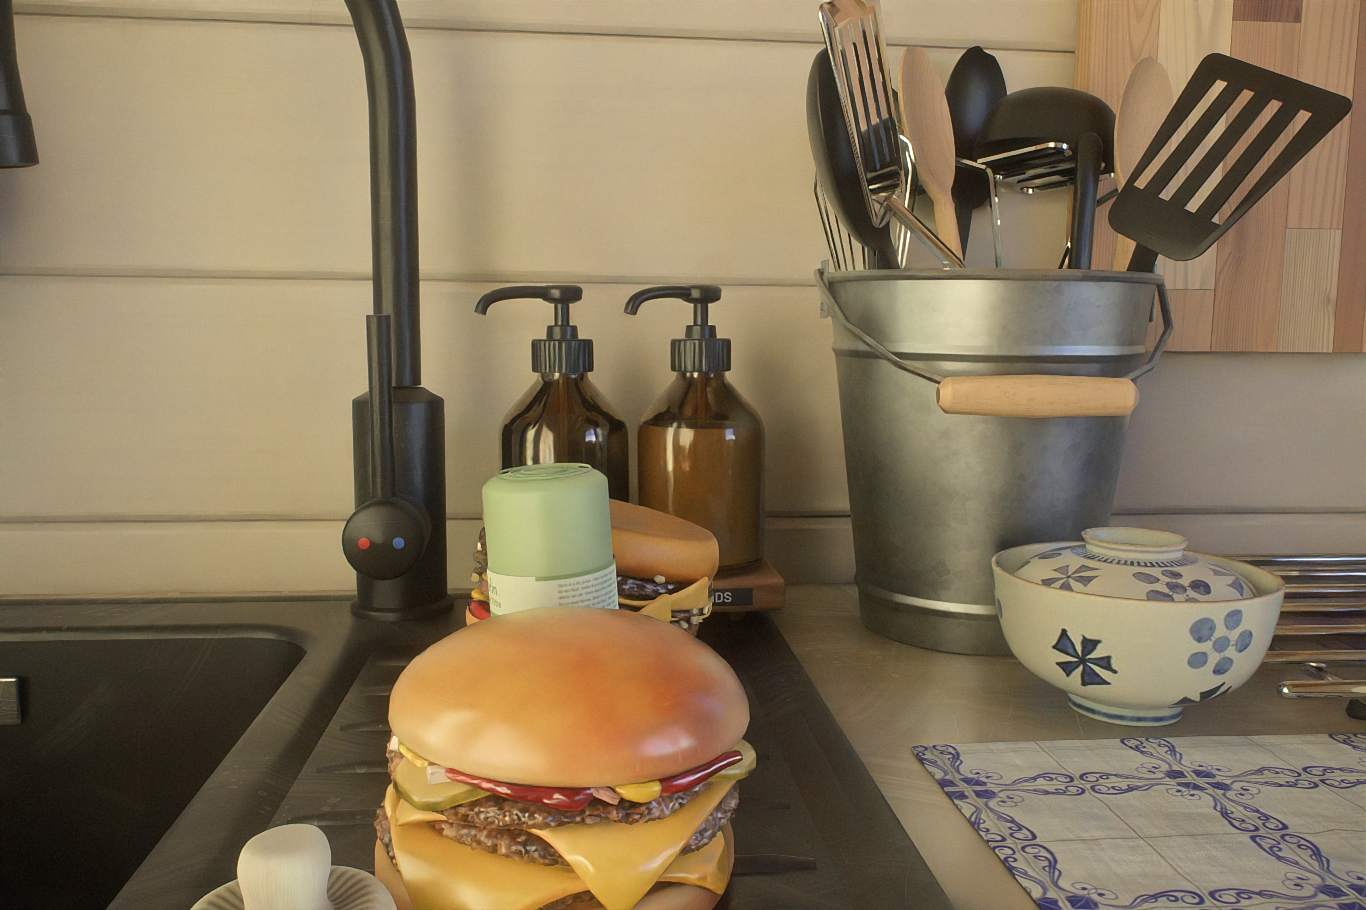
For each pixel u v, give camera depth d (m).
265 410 0.666
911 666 0.542
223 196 0.649
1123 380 0.512
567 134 0.664
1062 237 0.702
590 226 0.672
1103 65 0.663
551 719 0.278
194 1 0.633
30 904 0.573
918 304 0.533
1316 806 0.390
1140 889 0.331
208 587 0.675
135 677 0.572
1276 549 0.742
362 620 0.587
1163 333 0.554
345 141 0.652
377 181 0.575
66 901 0.575
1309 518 0.744
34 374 0.651
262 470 0.671
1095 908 0.320
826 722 0.444
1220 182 0.537
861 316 0.560
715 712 0.297
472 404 0.678
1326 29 0.674
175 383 0.659
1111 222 0.562
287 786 0.393
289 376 0.665
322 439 0.672
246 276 0.659
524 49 0.655
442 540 0.603
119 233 0.646
